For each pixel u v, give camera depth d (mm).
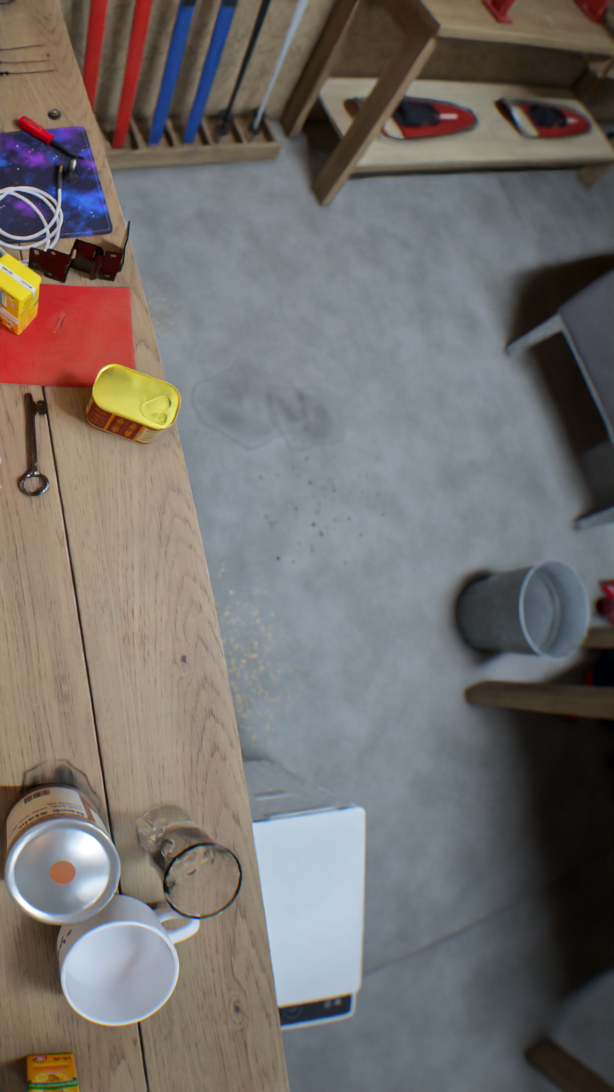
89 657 618
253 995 417
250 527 1519
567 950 856
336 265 1906
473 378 1703
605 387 1319
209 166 2098
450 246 1949
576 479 1519
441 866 1035
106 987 421
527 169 2152
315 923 719
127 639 627
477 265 1911
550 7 1367
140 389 686
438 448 1599
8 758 565
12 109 999
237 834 513
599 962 820
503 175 2128
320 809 836
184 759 559
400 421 1645
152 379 692
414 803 1130
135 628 633
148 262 1909
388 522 1504
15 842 432
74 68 1050
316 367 1735
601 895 911
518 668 1268
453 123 1913
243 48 1875
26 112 996
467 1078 735
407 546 1468
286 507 1541
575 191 2105
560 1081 629
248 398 1693
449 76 2031
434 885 1013
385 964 926
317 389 1702
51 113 982
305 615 1399
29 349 794
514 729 1187
